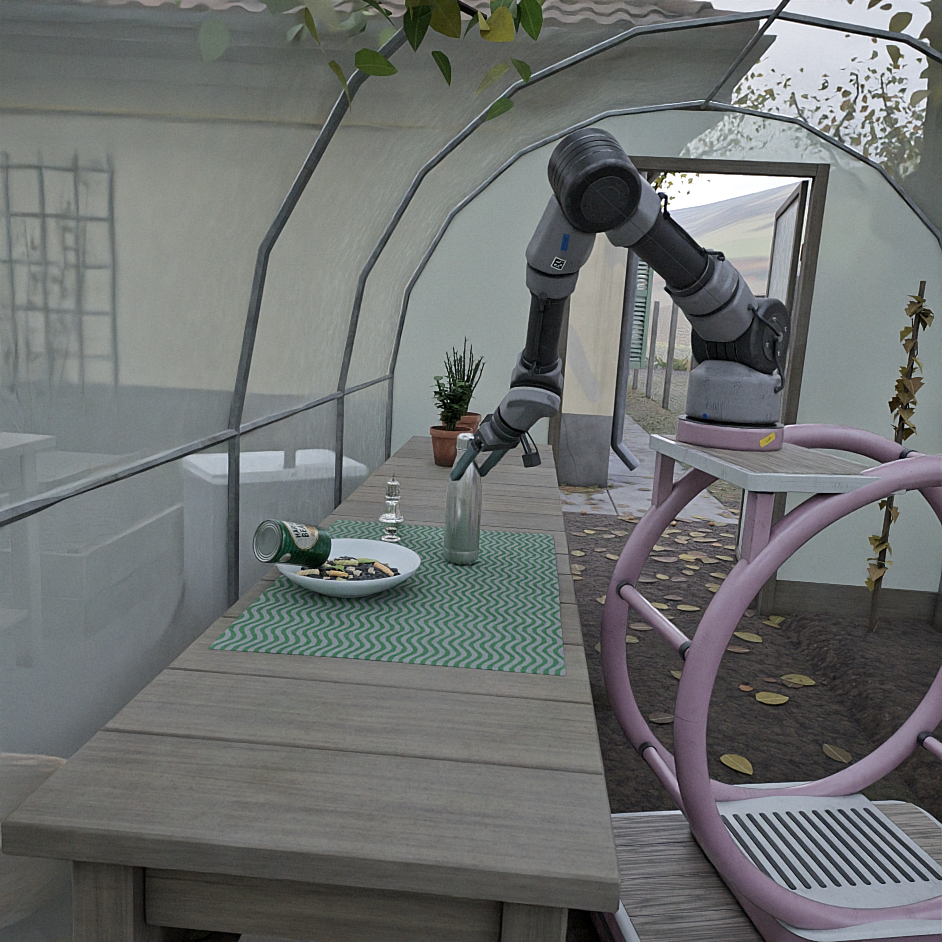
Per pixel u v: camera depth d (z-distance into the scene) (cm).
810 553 346.0
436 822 76.5
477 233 332.7
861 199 320.4
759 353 131.7
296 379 198.7
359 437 286.3
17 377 89.2
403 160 211.9
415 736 91.8
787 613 350.2
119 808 76.1
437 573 150.3
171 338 124.6
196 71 99.4
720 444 133.6
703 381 135.9
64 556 104.5
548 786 83.5
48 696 103.9
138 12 84.5
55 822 73.6
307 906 80.1
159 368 122.2
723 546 459.8
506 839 74.6
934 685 168.3
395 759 86.9
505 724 95.7
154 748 86.5
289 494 203.7
